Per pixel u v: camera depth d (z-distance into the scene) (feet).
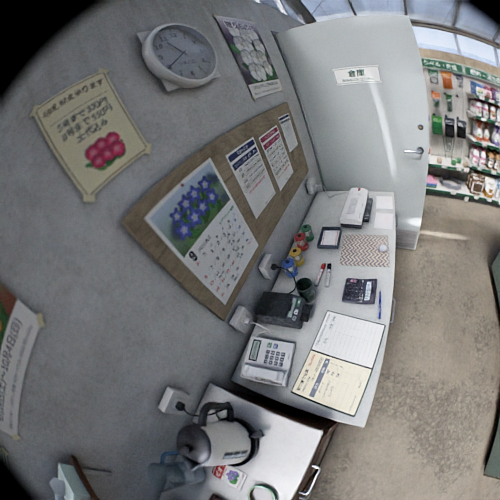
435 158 6.015
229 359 2.632
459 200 6.118
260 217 2.810
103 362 1.135
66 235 0.840
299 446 1.556
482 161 4.418
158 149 1.348
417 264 5.287
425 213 6.323
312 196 4.634
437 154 6.039
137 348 1.443
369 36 1.598
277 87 2.631
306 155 4.081
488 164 4.340
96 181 0.946
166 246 1.600
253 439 1.667
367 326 2.489
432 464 2.210
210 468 1.551
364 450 3.053
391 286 2.738
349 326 2.577
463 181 6.164
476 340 3.395
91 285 1.065
